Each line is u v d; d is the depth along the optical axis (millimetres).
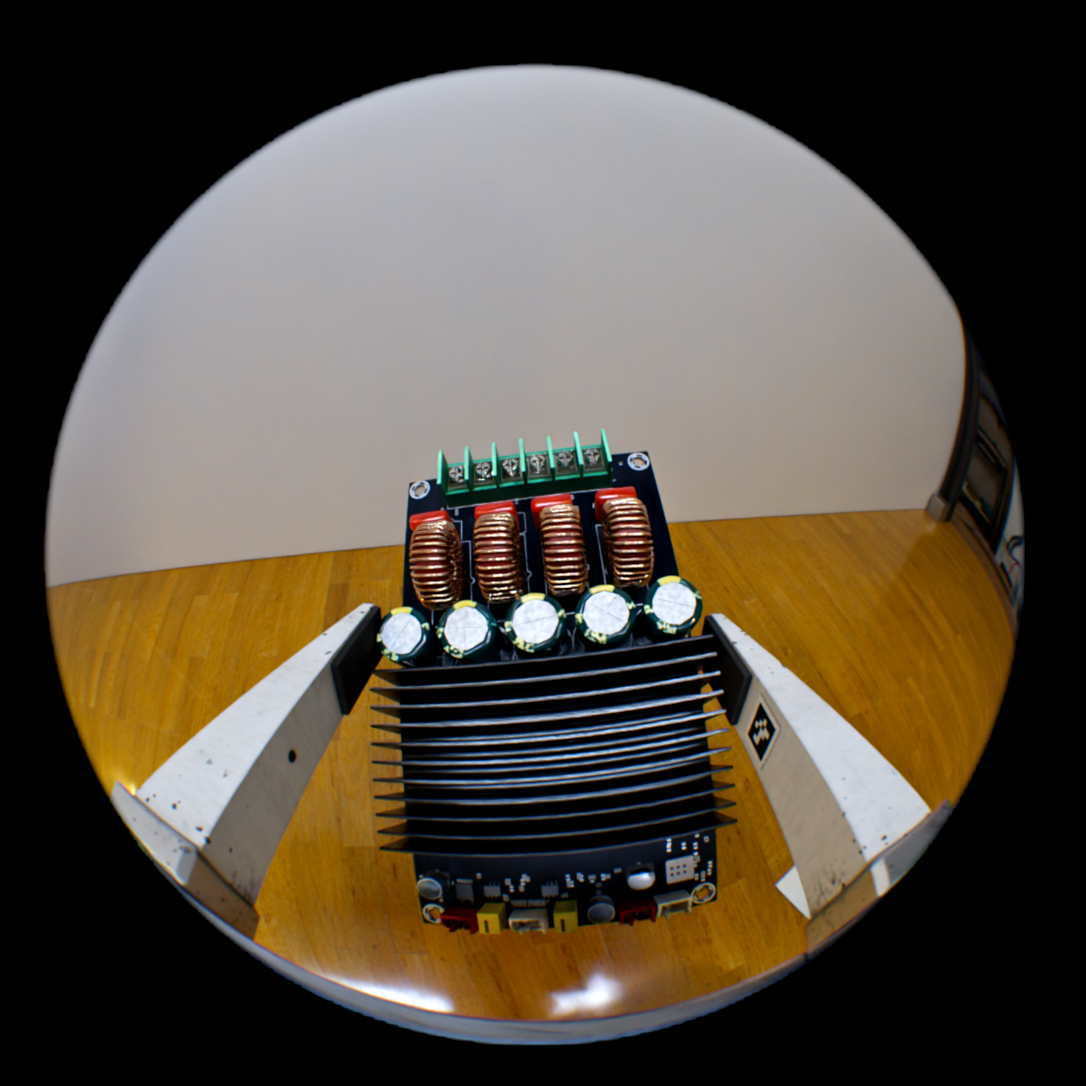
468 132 155
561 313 256
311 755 77
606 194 202
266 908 120
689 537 381
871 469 414
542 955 131
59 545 209
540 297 247
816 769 57
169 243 117
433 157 165
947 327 274
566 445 322
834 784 52
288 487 289
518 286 239
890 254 216
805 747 63
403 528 337
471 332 253
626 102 139
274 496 290
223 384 224
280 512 300
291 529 311
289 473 282
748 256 240
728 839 179
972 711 204
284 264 187
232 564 312
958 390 356
